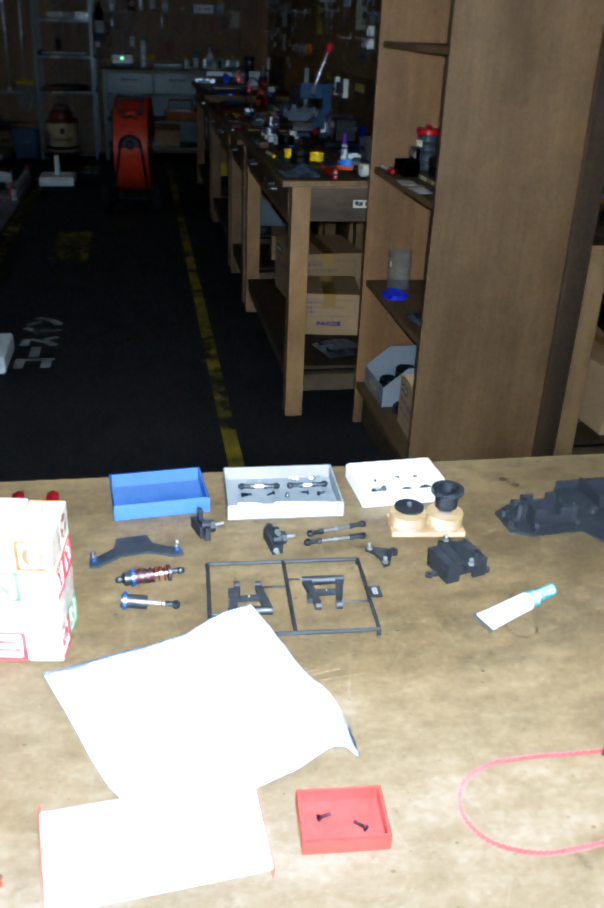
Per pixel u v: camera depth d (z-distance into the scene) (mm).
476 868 550
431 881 541
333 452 2732
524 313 2179
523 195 2037
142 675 701
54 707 667
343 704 683
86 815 554
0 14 7852
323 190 2660
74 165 7783
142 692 684
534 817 588
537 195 2042
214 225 5666
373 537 908
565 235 2101
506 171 2003
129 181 5923
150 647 733
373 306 2762
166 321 3842
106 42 8118
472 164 1982
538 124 1964
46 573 674
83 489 977
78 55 7694
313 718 650
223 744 619
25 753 624
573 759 637
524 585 839
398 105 2488
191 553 868
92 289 4252
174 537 894
